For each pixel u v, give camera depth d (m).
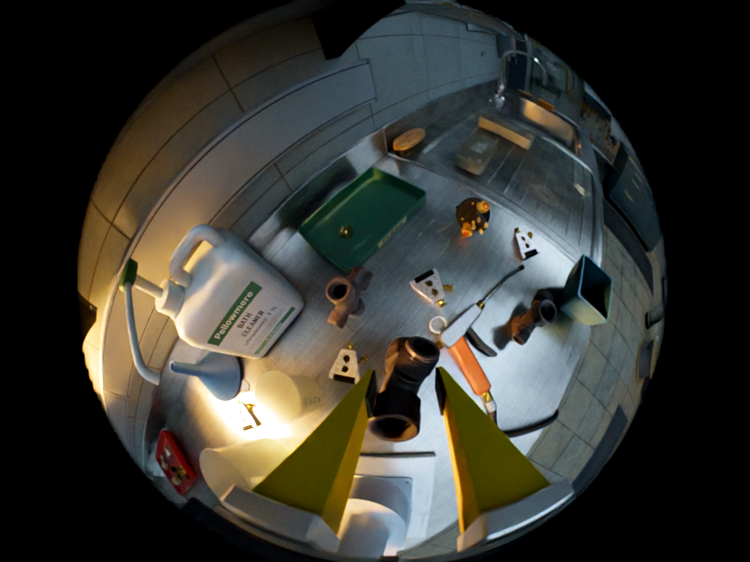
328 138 0.348
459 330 0.286
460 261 0.347
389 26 0.188
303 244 0.415
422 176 0.434
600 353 0.824
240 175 0.241
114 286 0.130
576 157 0.410
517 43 0.492
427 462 0.228
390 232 0.364
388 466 0.234
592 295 0.240
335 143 0.369
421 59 0.315
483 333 0.298
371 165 0.471
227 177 0.226
